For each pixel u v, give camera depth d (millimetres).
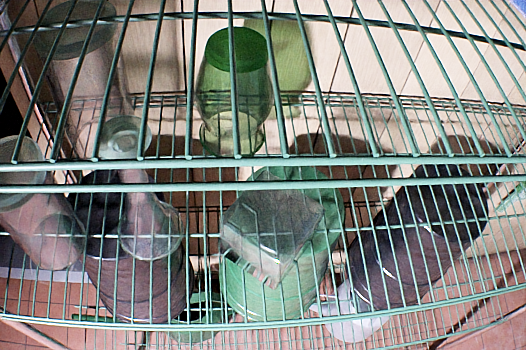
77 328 1476
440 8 645
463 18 662
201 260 1495
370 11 653
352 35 697
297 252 667
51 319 506
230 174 1038
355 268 984
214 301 1194
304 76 779
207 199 1130
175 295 860
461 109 260
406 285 858
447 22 672
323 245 678
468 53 737
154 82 755
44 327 1453
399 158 233
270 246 669
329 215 714
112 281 697
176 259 797
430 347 1554
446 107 876
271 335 1555
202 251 1422
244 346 1372
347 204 1220
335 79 788
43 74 244
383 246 851
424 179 257
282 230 691
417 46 722
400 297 911
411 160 234
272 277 736
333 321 574
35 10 576
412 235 753
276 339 1547
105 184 234
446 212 738
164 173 1008
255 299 838
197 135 901
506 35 694
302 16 305
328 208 722
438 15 659
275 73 258
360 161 231
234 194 1119
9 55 642
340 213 715
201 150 947
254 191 654
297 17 298
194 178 1040
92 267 666
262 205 714
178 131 881
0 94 2143
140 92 773
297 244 678
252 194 725
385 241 841
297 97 788
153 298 793
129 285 715
